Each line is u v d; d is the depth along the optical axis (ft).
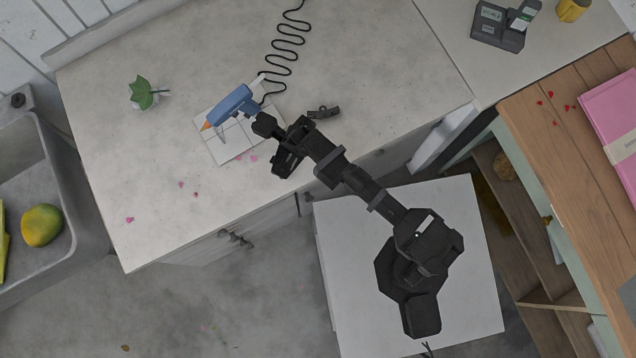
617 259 3.622
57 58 3.868
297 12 4.135
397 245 2.869
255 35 4.082
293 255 6.552
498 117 4.266
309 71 4.000
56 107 4.670
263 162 3.817
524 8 3.597
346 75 3.992
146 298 6.398
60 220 4.348
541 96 3.960
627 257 3.624
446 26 4.110
